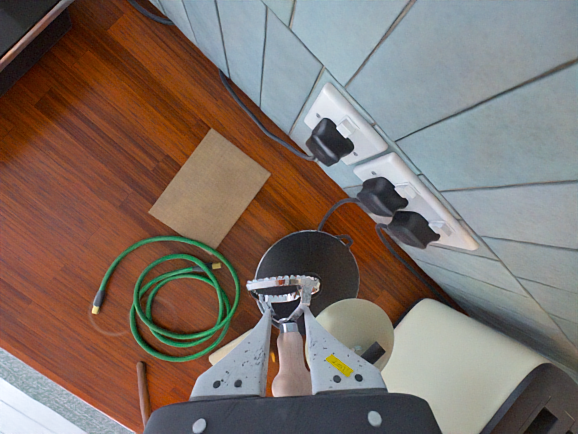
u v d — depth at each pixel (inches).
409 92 6.03
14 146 13.24
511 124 4.84
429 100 5.81
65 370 14.56
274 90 11.52
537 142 4.74
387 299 17.57
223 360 5.60
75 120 13.62
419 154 7.67
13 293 13.80
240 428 3.85
